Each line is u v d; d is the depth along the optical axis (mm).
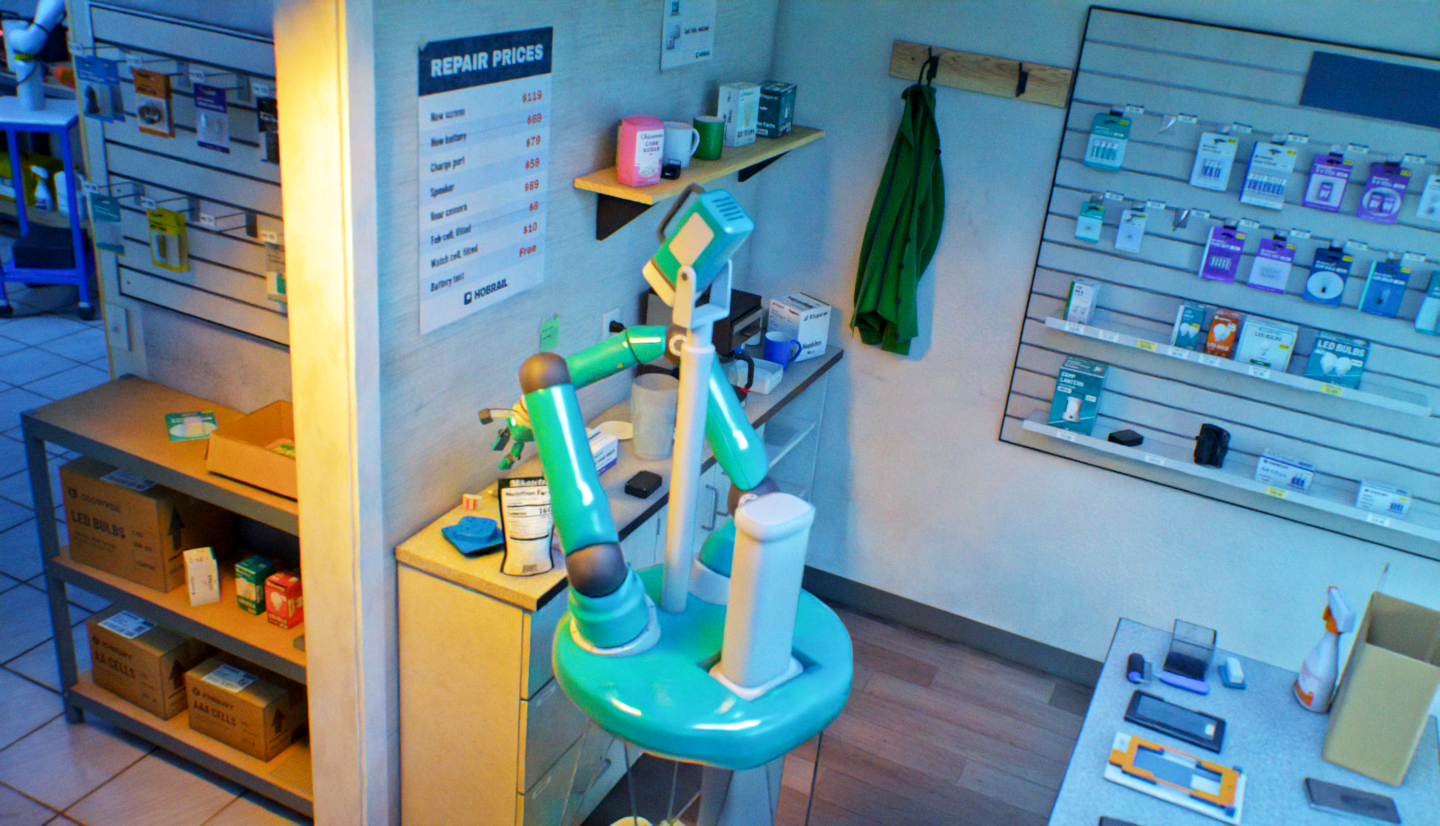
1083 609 3812
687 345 2118
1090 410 3429
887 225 3476
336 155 2097
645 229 3182
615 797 3217
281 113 2123
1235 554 3555
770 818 2350
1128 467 3579
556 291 2861
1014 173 3446
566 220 2818
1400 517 3221
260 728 2984
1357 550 3409
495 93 2443
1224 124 3174
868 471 3959
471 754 2671
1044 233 3449
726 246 2011
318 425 2335
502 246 2606
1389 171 3045
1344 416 3285
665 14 2975
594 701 2113
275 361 2910
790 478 4062
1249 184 3133
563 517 2095
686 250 2033
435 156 2326
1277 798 2089
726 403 2375
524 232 2668
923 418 3816
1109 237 3379
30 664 3440
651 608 2244
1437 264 3074
